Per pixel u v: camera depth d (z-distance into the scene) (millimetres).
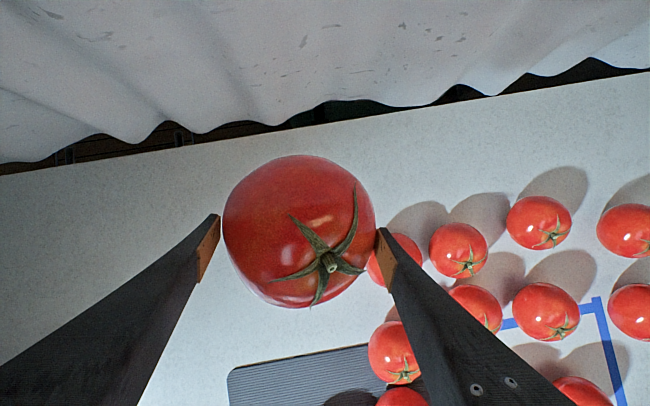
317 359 403
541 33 320
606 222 396
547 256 424
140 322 75
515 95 450
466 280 420
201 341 408
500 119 446
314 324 412
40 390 57
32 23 226
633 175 438
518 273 421
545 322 356
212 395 400
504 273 421
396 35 298
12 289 413
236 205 121
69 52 266
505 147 441
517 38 339
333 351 404
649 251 378
